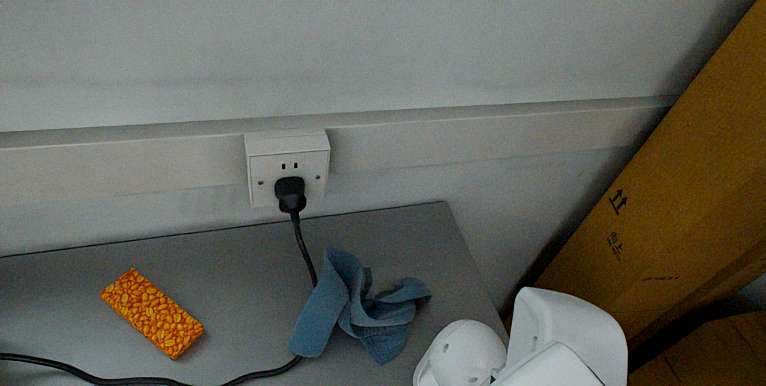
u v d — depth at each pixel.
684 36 0.610
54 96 0.426
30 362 0.454
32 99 0.422
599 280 0.789
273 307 0.556
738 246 0.671
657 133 0.667
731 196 0.560
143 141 0.460
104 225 0.567
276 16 0.429
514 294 1.148
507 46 0.536
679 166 0.629
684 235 0.622
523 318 0.312
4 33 0.374
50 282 0.530
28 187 0.463
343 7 0.441
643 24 0.572
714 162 0.578
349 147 0.551
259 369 0.506
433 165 0.664
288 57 0.465
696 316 0.943
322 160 0.502
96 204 0.538
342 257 0.572
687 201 0.616
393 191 0.684
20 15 0.368
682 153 0.624
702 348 0.811
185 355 0.503
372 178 0.647
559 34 0.545
